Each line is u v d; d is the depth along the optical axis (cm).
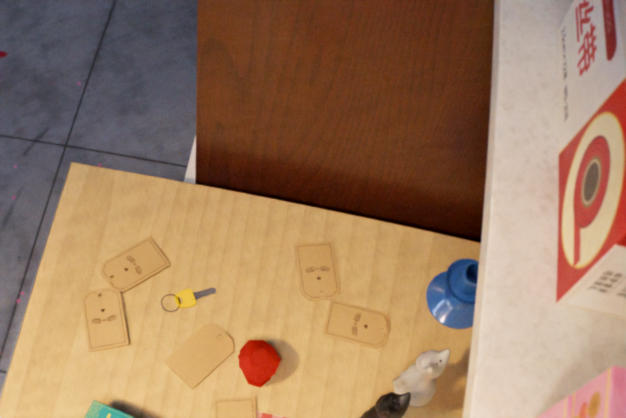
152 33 223.6
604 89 46.5
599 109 47.1
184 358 104.0
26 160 211.1
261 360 99.6
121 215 110.4
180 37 223.1
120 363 104.1
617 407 38.3
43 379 103.5
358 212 115.7
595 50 48.6
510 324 50.3
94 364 104.1
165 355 104.5
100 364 104.1
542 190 53.2
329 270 107.7
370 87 89.5
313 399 102.7
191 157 120.4
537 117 55.0
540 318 50.4
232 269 108.0
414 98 89.5
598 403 39.8
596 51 48.4
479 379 49.2
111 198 111.2
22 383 103.4
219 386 103.2
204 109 100.6
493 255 51.7
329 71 88.6
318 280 107.2
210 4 82.5
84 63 220.5
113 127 214.0
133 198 111.2
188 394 102.9
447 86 86.1
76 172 112.4
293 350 104.6
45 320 105.9
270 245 109.0
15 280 200.9
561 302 50.1
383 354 104.5
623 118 43.1
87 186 111.7
